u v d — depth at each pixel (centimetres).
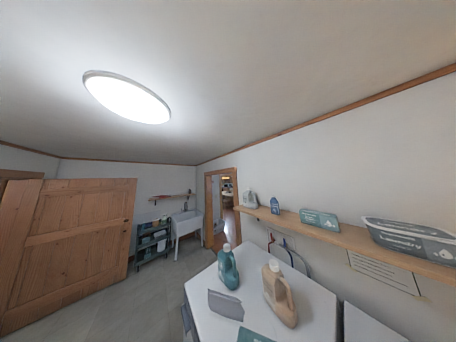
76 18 24.7
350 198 57.3
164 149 129.5
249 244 97.6
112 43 29.4
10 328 91.5
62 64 34.0
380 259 34.8
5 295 91.9
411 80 44.7
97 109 55.3
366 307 50.9
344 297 56.7
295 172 80.6
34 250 104.3
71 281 114.1
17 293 95.8
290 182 83.1
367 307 50.7
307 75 41.0
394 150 47.6
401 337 39.2
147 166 208.1
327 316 45.9
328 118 66.9
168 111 56.3
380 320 47.7
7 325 91.0
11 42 28.4
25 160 105.5
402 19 27.0
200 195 239.9
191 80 41.2
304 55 34.2
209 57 33.7
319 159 69.3
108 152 132.8
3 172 89.1
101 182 141.3
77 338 86.7
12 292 94.6
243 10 24.5
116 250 138.9
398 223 40.4
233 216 351.4
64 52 31.0
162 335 86.5
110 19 25.1
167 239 199.6
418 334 40.9
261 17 25.7
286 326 43.3
